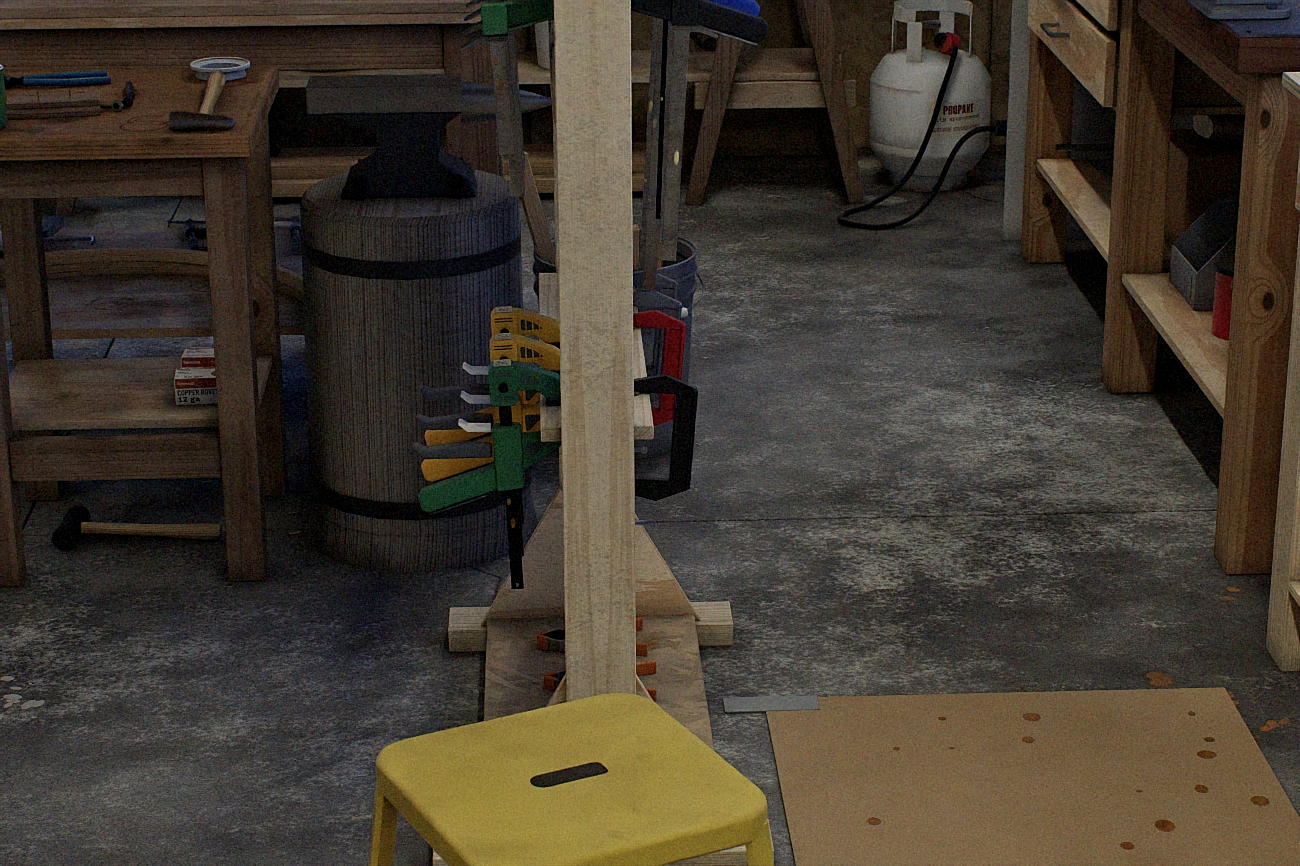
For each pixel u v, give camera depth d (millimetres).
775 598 4293
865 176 6889
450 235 4245
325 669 4046
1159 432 5029
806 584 4347
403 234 4226
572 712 2410
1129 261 5150
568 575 3313
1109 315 5232
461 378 4329
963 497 4714
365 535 4413
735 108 6582
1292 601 3980
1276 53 4047
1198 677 4001
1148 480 4789
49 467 4297
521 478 3390
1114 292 5182
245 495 4318
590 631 3340
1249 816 3577
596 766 2308
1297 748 3775
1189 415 5119
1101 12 5137
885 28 6993
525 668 3926
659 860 2193
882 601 4279
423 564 4403
